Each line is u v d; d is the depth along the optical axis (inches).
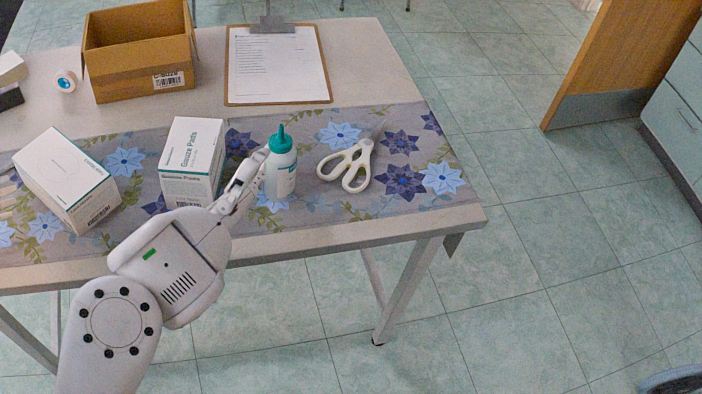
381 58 47.00
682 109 78.73
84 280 29.48
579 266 71.07
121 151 36.24
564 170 83.48
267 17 47.85
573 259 71.77
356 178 37.23
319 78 43.71
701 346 63.76
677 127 80.77
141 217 32.86
